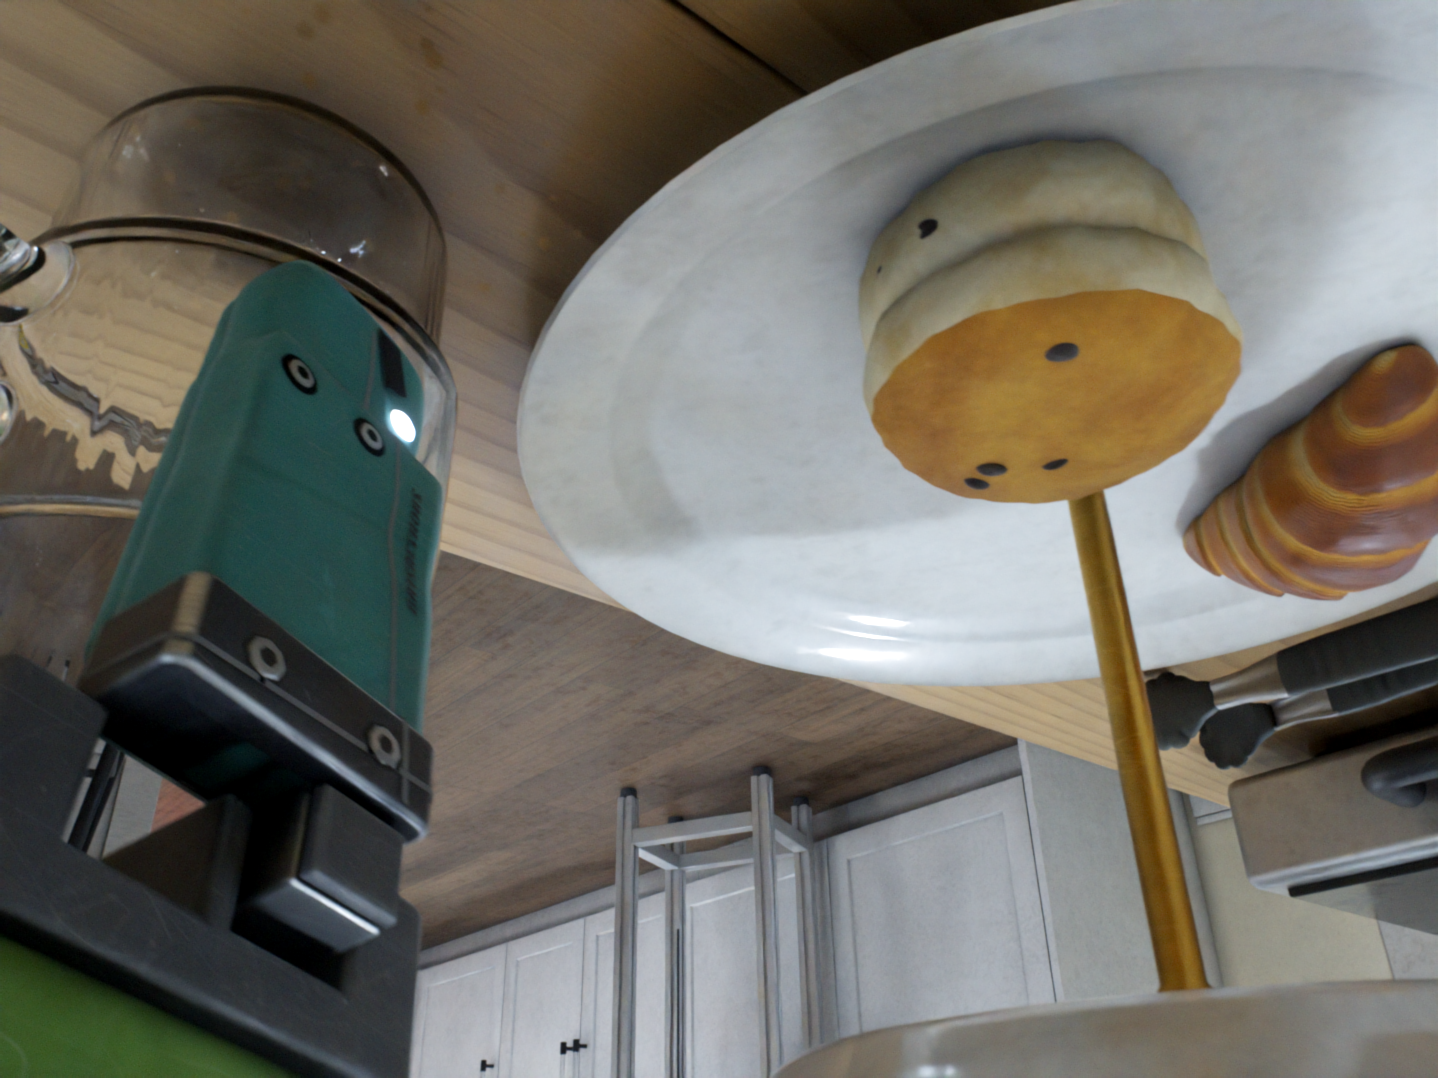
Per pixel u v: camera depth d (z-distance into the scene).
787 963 2.941
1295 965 2.619
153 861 0.103
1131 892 2.630
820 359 0.273
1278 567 0.302
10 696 0.089
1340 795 0.488
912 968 2.645
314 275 0.158
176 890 0.099
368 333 0.164
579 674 2.301
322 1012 0.102
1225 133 0.219
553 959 3.708
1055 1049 0.161
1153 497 0.331
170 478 0.123
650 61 0.208
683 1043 2.850
